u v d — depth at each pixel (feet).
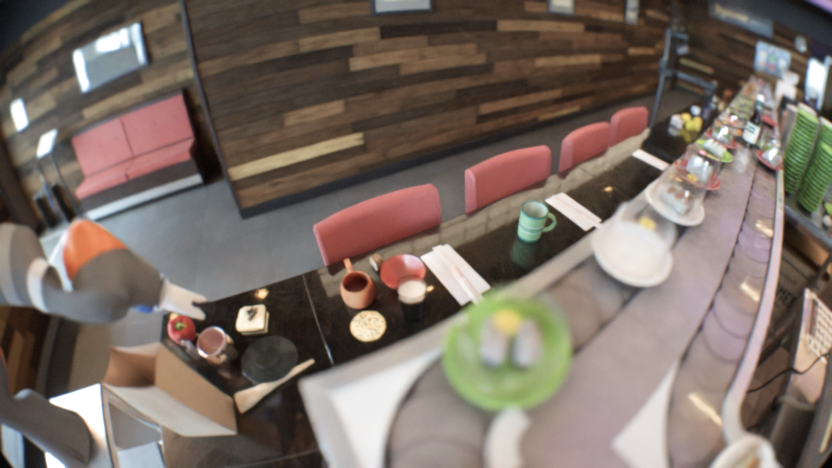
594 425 0.692
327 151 7.628
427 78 8.066
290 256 6.094
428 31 7.449
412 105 8.226
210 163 9.602
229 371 1.777
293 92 6.568
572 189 3.758
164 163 7.475
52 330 2.702
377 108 7.785
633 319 1.046
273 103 6.435
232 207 7.667
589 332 1.059
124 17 5.903
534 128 11.044
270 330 2.179
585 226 3.117
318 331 2.209
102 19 5.413
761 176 1.833
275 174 7.202
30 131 4.695
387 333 2.206
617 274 1.195
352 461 0.676
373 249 3.056
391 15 6.819
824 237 1.280
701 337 0.848
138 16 6.195
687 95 16.547
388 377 0.978
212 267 5.677
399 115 8.164
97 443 0.713
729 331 0.798
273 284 2.631
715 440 0.402
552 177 4.039
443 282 2.645
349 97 7.282
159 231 6.636
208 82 5.472
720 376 0.637
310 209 7.547
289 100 6.593
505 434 0.742
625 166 4.172
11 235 0.478
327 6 6.033
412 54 7.553
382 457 0.721
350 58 6.857
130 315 4.121
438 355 1.082
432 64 7.946
